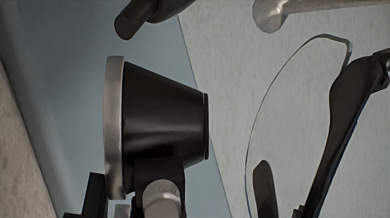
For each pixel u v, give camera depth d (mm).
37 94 456
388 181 995
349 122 237
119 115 269
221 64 665
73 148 476
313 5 527
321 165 243
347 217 881
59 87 468
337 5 519
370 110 949
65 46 473
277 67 750
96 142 494
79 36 484
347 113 238
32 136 468
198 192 589
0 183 457
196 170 588
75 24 481
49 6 462
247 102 700
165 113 276
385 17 1003
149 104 275
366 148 935
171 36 566
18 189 468
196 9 636
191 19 629
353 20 912
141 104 274
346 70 240
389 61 235
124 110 271
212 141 650
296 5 534
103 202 275
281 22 540
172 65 566
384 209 981
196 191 587
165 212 261
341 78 241
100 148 497
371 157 948
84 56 487
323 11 842
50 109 462
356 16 920
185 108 278
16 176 467
